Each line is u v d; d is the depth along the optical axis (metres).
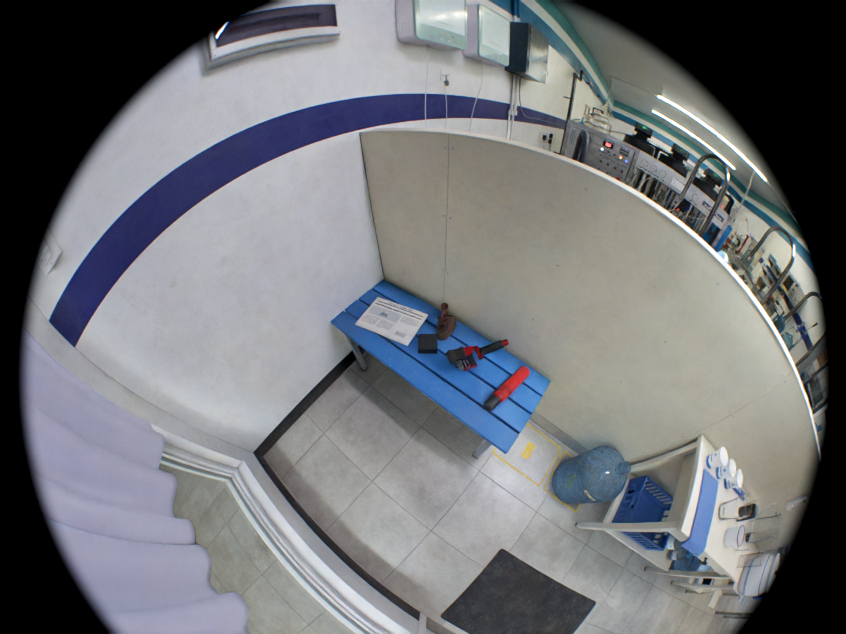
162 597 0.130
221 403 0.851
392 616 0.707
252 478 0.934
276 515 0.860
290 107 0.362
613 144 1.013
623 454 0.931
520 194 0.520
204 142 0.259
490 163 0.493
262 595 0.855
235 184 0.438
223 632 0.173
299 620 0.806
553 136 1.615
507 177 0.501
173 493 0.360
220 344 0.728
